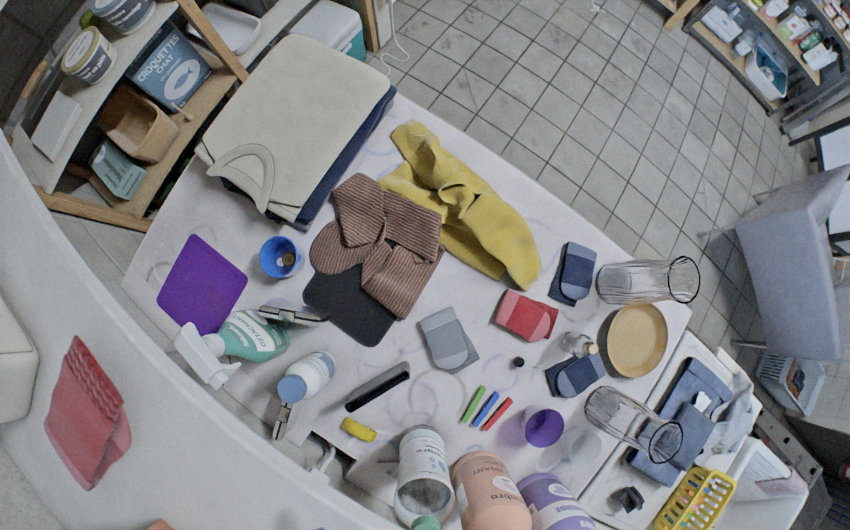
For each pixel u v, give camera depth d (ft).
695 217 5.005
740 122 5.131
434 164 1.907
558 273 1.971
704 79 5.176
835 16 2.400
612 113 5.100
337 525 0.551
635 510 1.958
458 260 1.994
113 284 1.947
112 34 1.835
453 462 1.927
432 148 1.850
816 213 2.649
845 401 3.345
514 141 5.059
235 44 3.035
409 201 1.873
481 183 1.871
